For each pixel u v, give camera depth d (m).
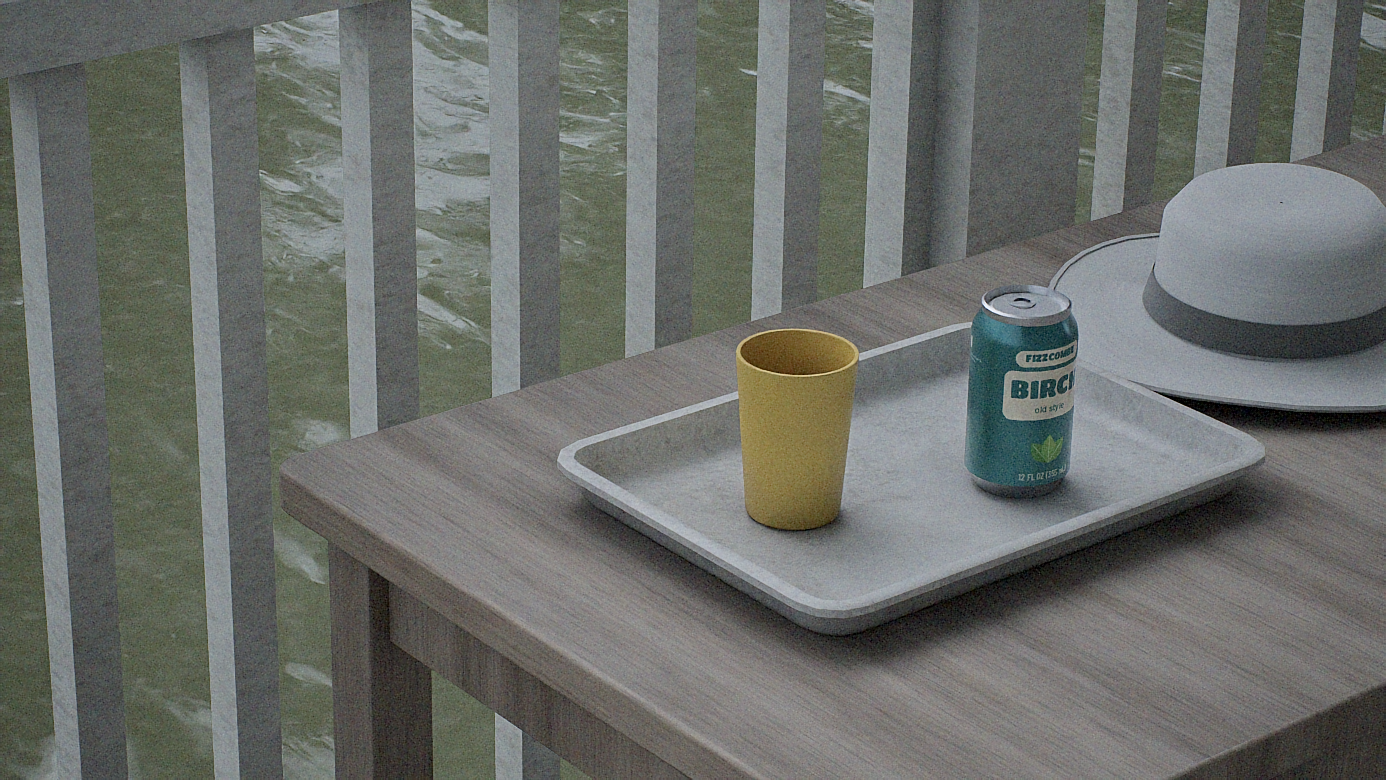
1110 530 1.982
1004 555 1.910
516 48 2.321
